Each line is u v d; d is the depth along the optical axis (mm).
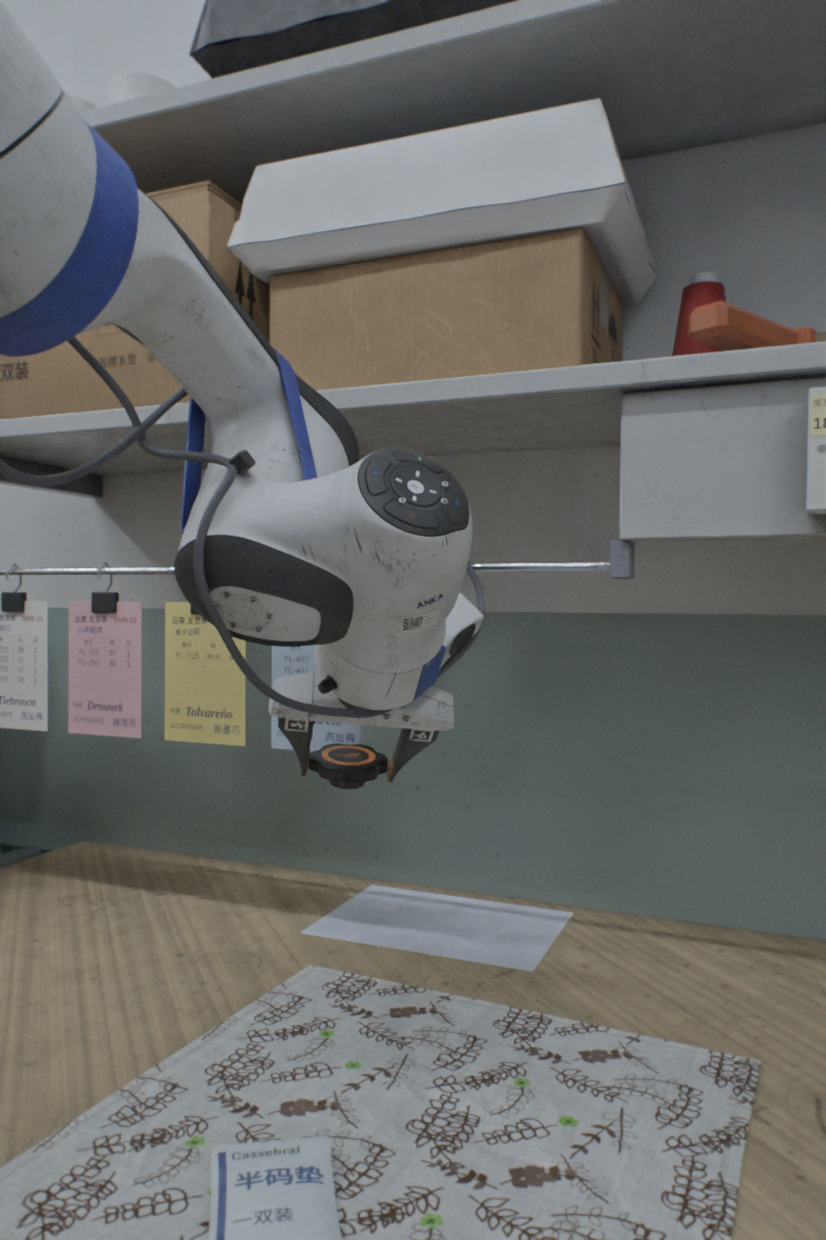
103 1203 494
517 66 798
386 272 815
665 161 951
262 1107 587
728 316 689
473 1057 654
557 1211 490
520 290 768
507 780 1022
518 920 940
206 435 932
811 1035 695
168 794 1200
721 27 744
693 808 945
